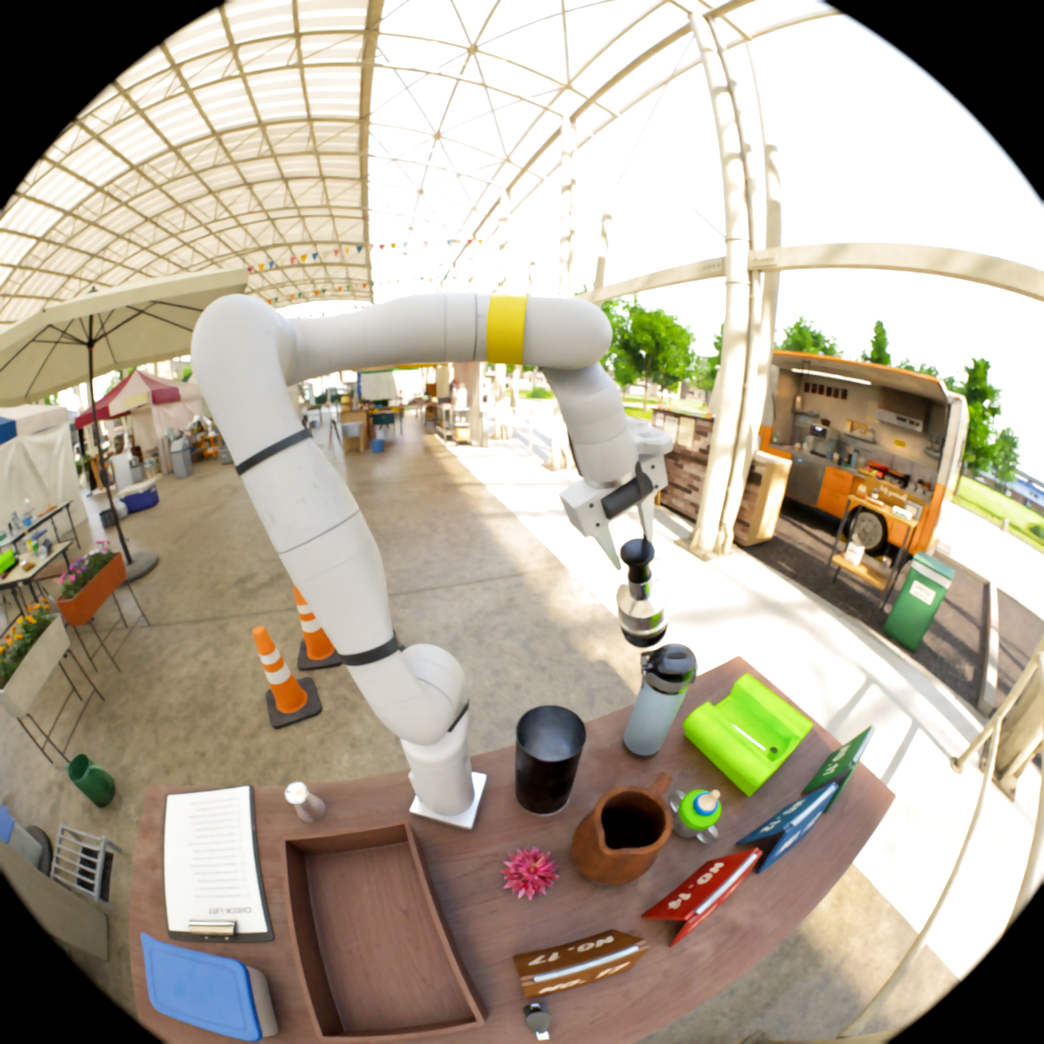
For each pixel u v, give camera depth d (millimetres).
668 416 3870
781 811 441
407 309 260
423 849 437
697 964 235
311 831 424
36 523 1609
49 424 2227
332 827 441
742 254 1932
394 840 428
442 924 286
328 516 280
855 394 3281
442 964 257
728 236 1938
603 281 4650
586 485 441
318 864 367
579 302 273
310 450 267
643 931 306
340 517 290
